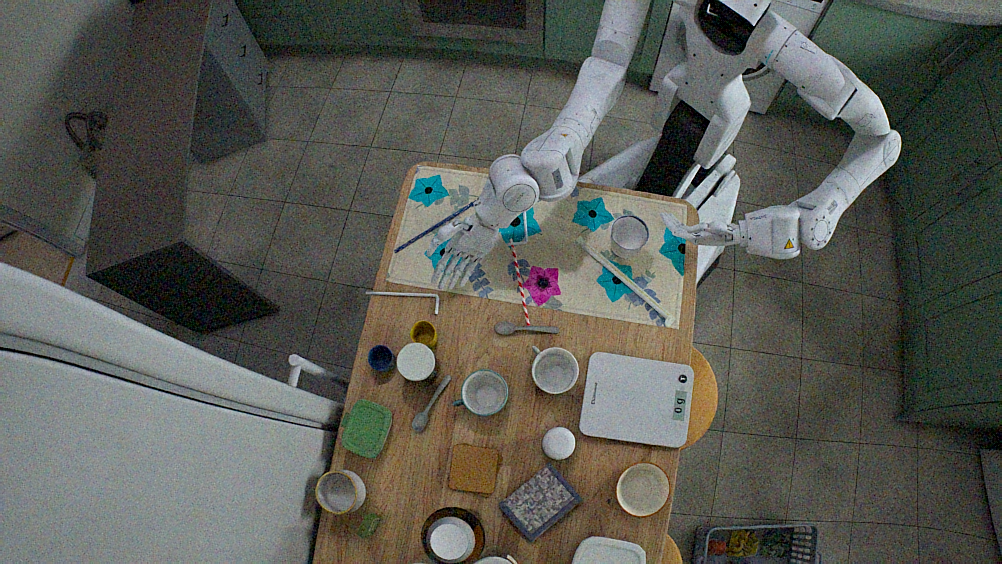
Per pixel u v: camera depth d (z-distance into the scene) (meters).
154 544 0.478
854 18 1.586
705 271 1.879
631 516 0.954
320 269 2.150
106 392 0.407
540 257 1.145
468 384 1.025
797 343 1.946
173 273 1.549
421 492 0.990
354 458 1.017
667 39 2.028
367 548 0.952
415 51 2.468
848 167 0.952
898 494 1.692
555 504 0.949
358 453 0.971
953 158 1.624
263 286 2.137
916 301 1.788
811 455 1.788
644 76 2.341
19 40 1.744
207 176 2.354
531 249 1.152
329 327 2.062
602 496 0.972
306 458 0.921
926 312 1.708
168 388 0.525
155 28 1.762
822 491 1.733
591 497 0.972
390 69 2.502
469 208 1.193
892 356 1.892
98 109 2.191
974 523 1.631
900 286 1.996
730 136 1.236
